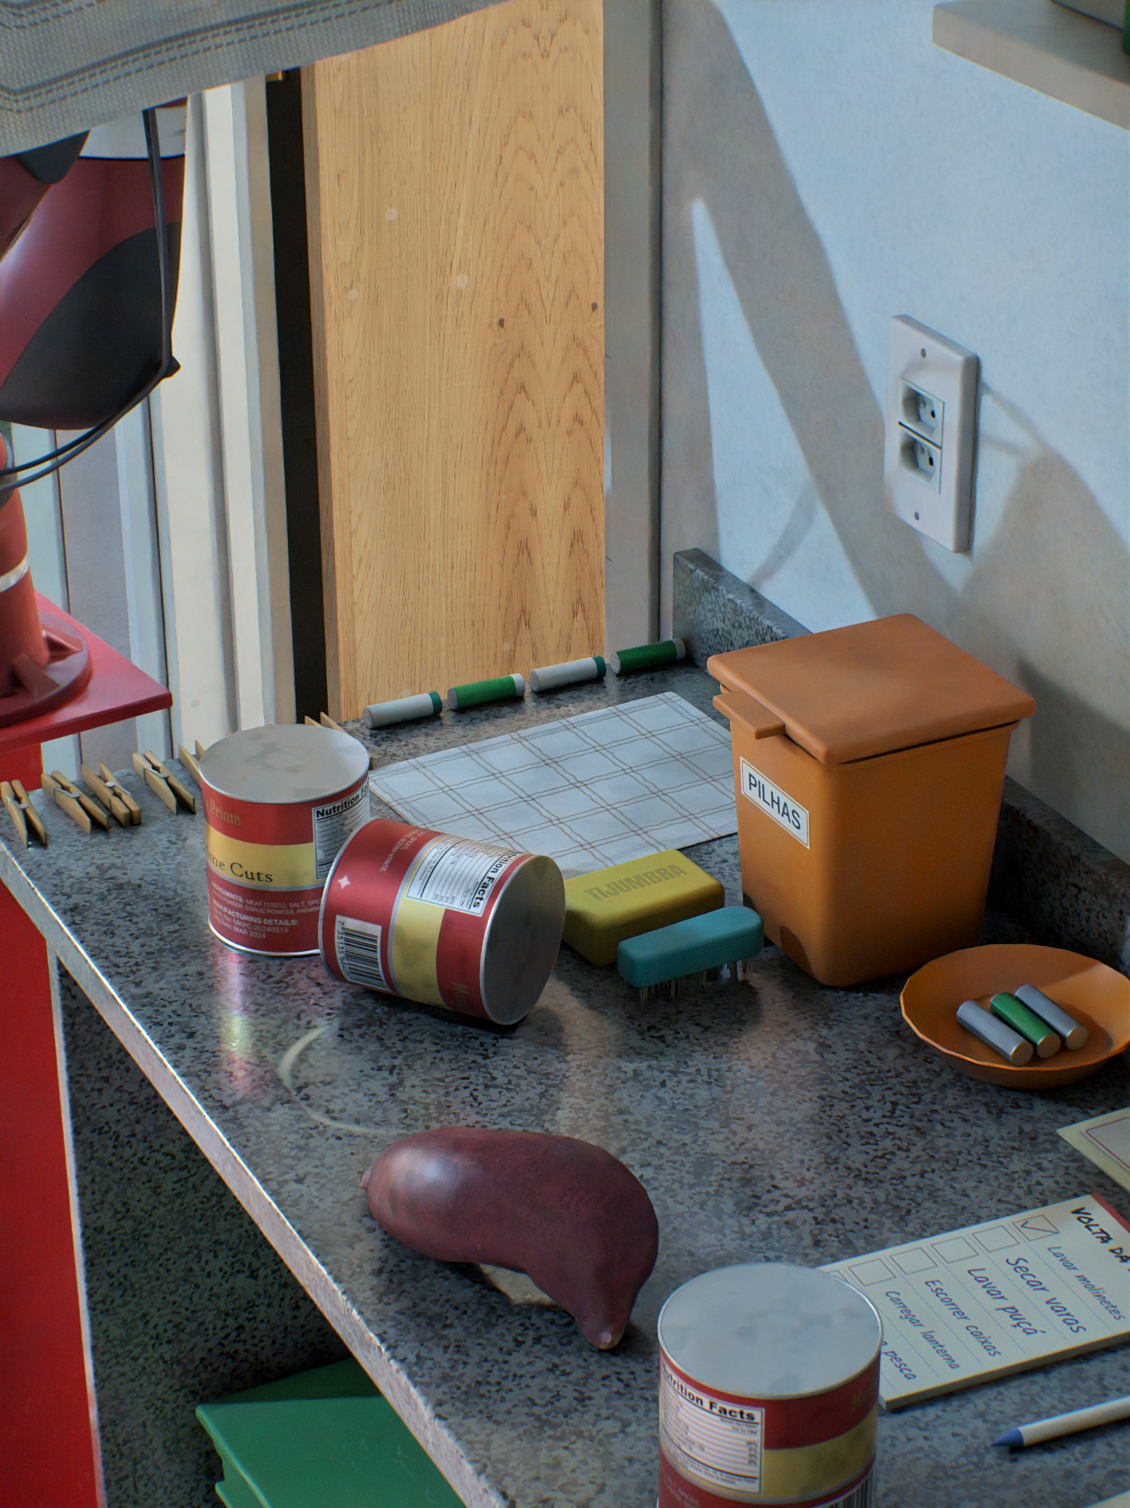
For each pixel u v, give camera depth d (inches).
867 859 72.53
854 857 72.34
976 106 72.45
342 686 132.31
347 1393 91.18
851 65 76.68
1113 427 70.42
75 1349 105.08
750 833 75.22
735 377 84.88
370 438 128.34
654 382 88.50
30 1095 100.41
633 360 88.99
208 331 125.59
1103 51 54.36
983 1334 62.73
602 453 133.22
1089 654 73.08
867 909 73.21
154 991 74.32
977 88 72.26
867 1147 68.69
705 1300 57.58
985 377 74.45
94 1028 85.62
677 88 84.35
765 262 82.23
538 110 125.80
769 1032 72.63
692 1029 72.76
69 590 133.39
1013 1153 68.45
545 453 132.06
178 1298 90.30
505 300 128.48
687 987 74.31
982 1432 60.56
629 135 86.44
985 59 55.95
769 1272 58.28
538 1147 63.09
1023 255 72.06
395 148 123.85
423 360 127.98
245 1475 88.24
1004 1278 64.28
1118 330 69.51
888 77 75.38
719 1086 70.75
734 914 74.45
